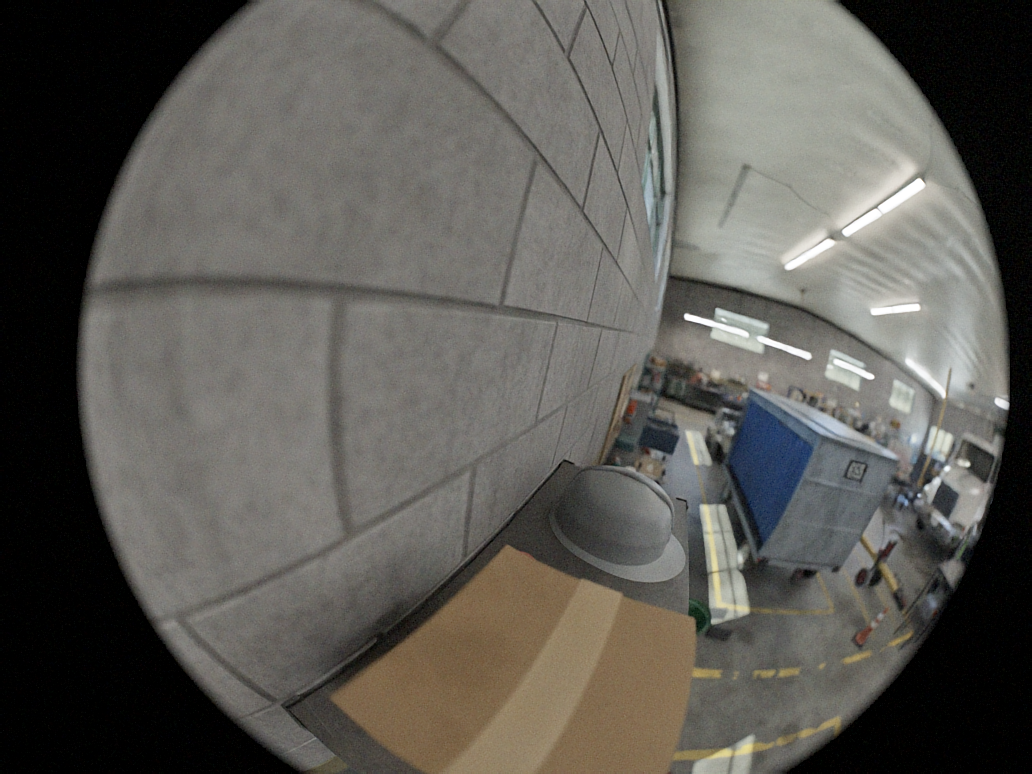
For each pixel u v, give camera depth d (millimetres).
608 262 753
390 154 141
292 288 120
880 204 1450
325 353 150
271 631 89
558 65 252
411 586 283
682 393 10438
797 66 708
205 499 70
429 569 317
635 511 465
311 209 111
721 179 3203
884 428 6659
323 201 115
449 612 187
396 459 234
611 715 103
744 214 3972
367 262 161
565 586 247
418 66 117
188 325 61
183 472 58
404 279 195
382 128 125
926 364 3755
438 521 318
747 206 3658
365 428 195
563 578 258
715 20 719
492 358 346
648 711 102
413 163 161
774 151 2036
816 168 1846
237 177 61
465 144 195
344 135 106
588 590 244
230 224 69
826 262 4026
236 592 74
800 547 1767
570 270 505
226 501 85
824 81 639
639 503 477
